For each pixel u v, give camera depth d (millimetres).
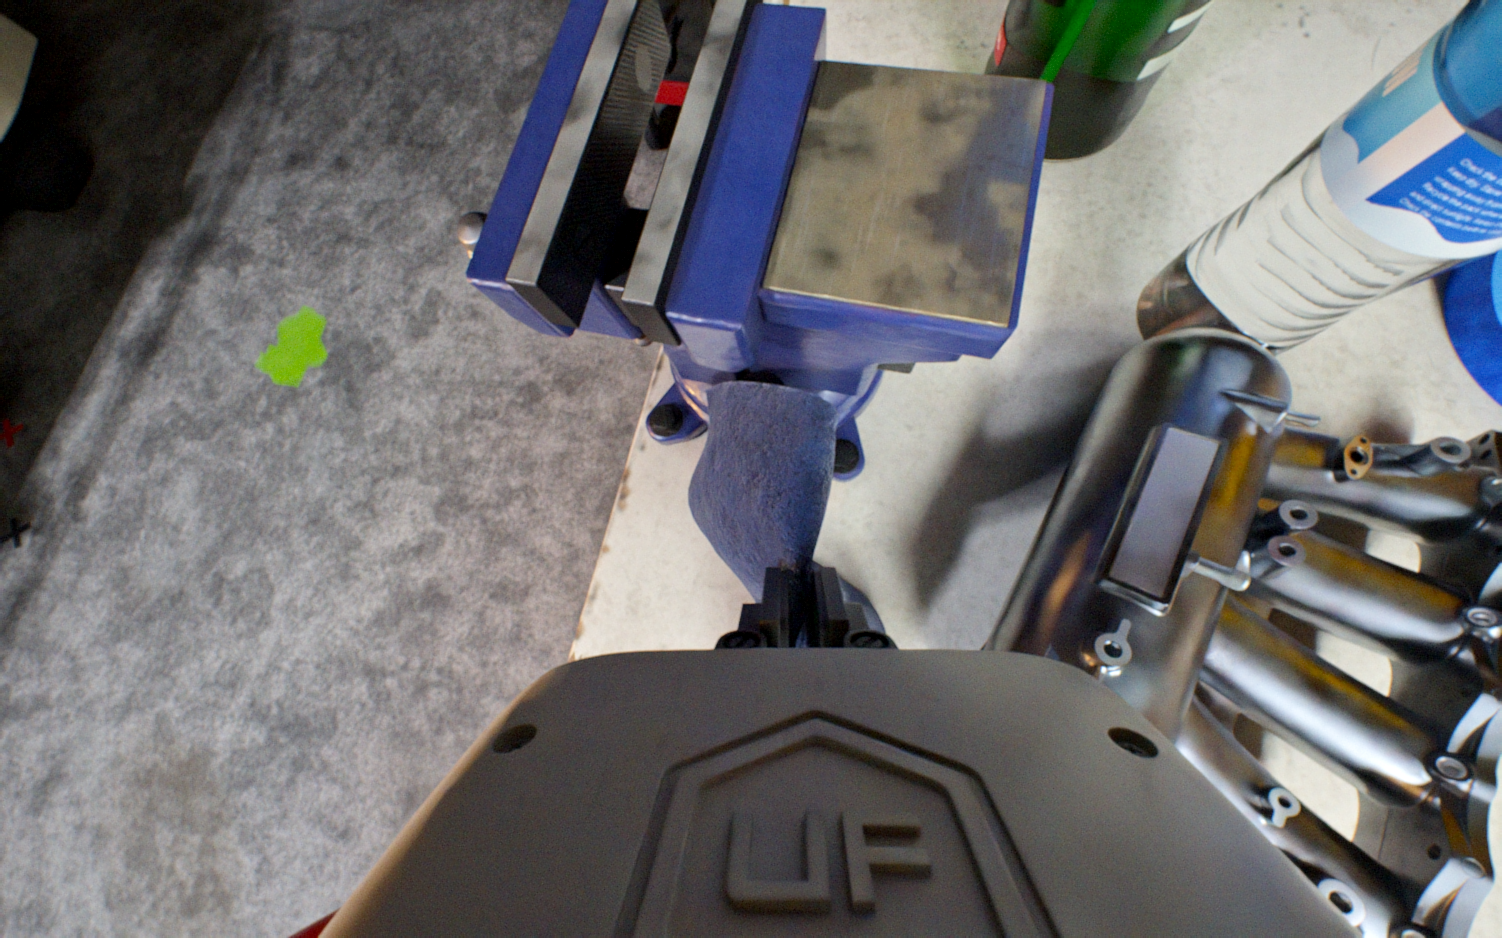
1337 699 167
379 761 1119
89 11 1754
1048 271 263
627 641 243
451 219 1416
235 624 1220
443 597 1185
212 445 1333
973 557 236
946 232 132
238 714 1172
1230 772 161
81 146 1616
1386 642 179
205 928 1079
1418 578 178
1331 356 240
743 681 78
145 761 1169
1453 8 273
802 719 70
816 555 243
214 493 1302
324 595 1214
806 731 66
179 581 1258
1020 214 131
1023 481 241
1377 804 173
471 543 1207
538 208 135
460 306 1352
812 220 137
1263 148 266
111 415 1384
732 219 135
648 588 247
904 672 79
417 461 1266
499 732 69
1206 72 279
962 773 60
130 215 1534
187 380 1385
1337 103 267
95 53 1703
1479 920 191
